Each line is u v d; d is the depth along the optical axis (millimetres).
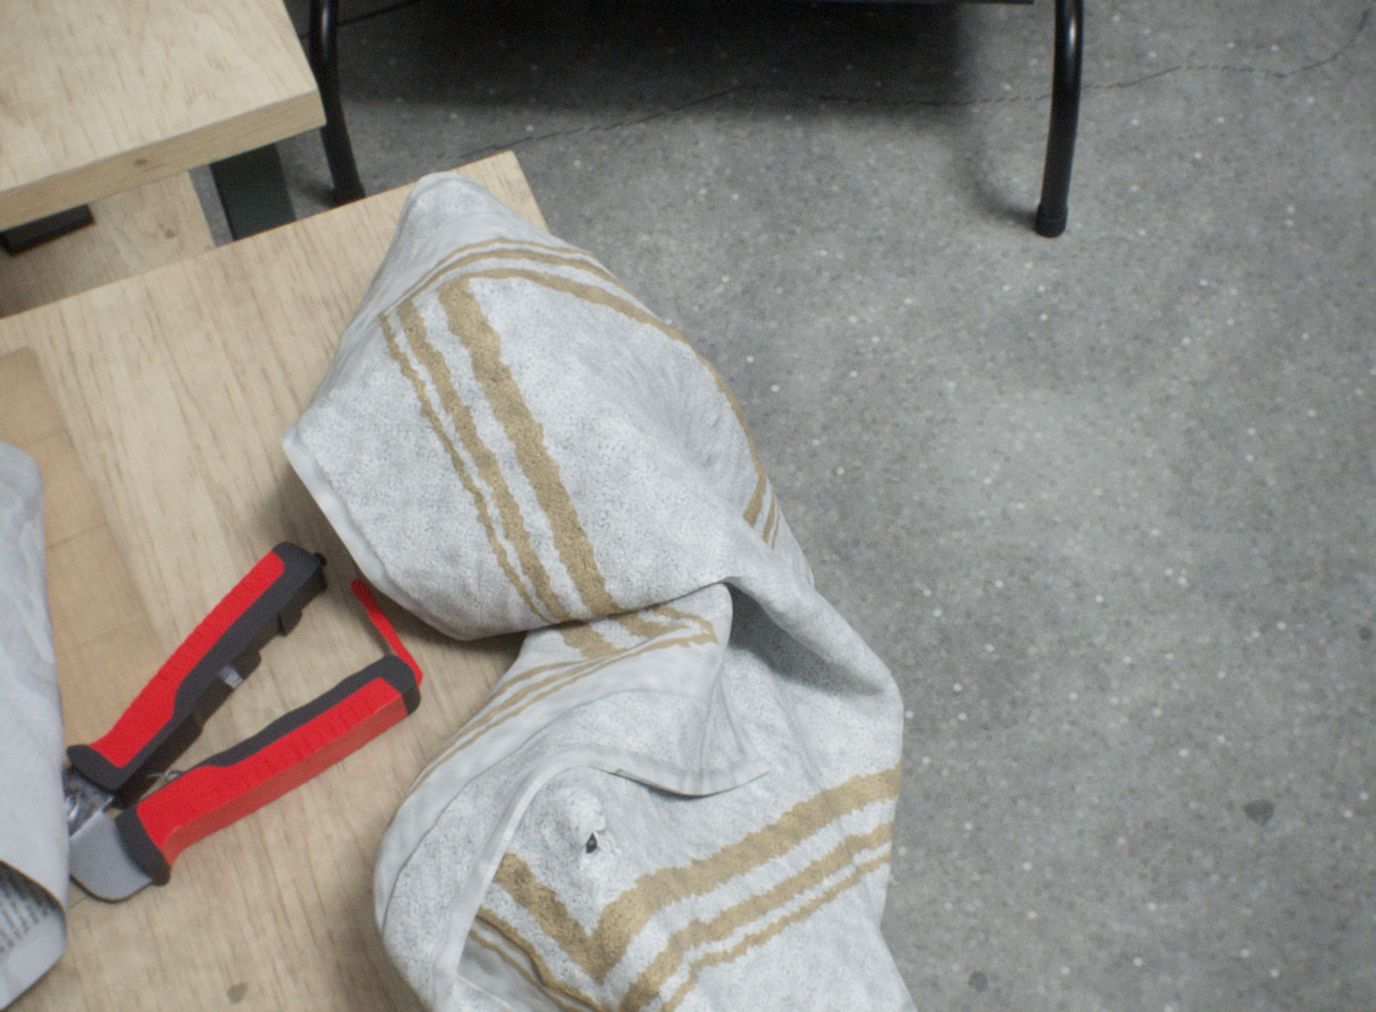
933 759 1850
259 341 1157
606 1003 886
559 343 1019
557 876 874
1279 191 2101
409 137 2169
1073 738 1854
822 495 1969
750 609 1085
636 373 1050
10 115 1154
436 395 1014
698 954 901
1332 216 2086
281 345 1156
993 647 1895
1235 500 1951
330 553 1098
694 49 2206
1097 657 1887
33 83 1163
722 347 2044
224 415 1137
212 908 1016
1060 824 1819
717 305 2065
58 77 1165
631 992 873
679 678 946
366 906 1013
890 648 1898
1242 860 1799
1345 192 2098
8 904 995
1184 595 1910
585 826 867
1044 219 2068
